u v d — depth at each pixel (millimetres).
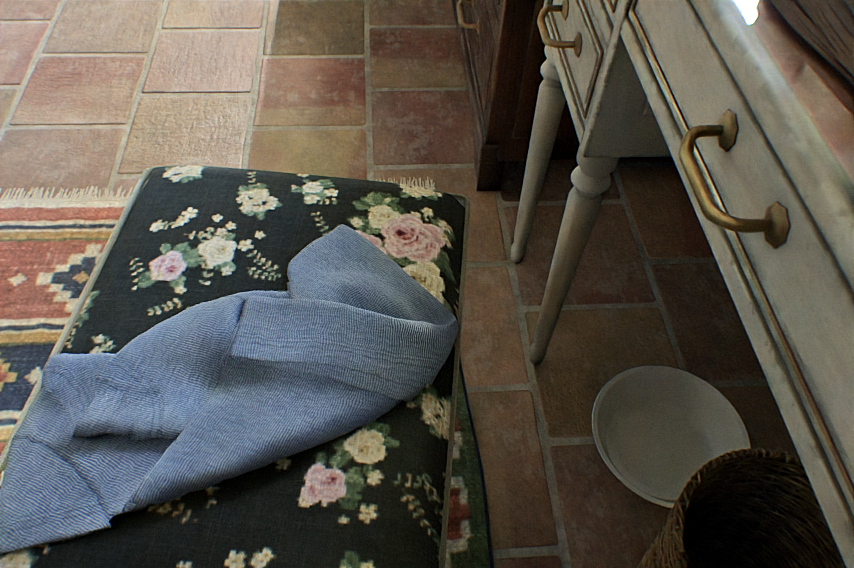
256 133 1493
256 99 1567
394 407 580
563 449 1068
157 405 555
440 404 608
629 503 1020
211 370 573
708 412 1074
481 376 1143
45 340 1142
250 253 672
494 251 1312
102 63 1623
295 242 683
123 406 554
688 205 1411
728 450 1034
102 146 1447
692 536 933
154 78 1596
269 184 738
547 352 1177
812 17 402
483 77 1314
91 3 1777
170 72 1613
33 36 1678
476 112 1381
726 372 1167
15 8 1749
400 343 590
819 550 817
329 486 531
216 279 651
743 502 855
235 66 1638
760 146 422
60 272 1230
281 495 525
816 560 823
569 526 995
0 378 1095
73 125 1486
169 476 512
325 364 563
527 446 1068
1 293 1196
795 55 403
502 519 997
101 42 1675
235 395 561
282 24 1754
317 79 1619
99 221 1308
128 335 610
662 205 1408
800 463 771
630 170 1469
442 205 743
